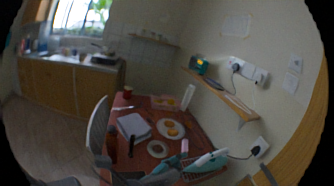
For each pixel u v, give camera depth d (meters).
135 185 0.110
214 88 0.546
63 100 0.949
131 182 0.116
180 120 0.809
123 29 1.291
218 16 0.753
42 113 0.796
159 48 1.548
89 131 0.381
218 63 0.750
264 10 0.300
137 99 0.904
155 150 0.491
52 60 0.684
